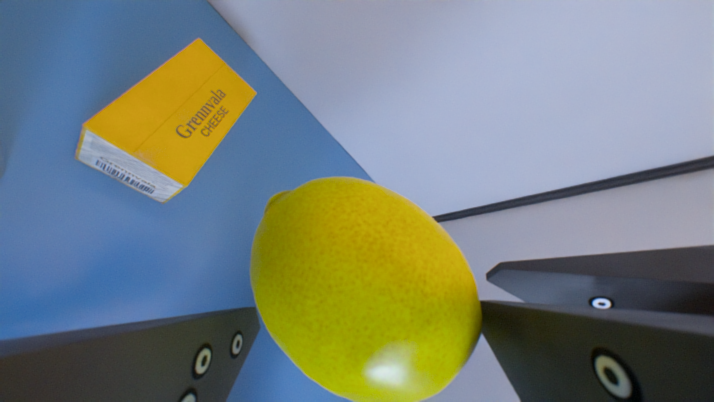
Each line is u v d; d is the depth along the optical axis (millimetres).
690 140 500
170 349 55
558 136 551
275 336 80
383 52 489
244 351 87
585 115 504
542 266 111
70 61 300
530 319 62
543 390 59
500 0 393
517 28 416
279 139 528
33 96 268
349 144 695
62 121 280
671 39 388
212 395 69
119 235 291
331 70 539
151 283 302
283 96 574
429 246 75
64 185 268
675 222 504
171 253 326
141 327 51
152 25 387
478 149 620
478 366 568
